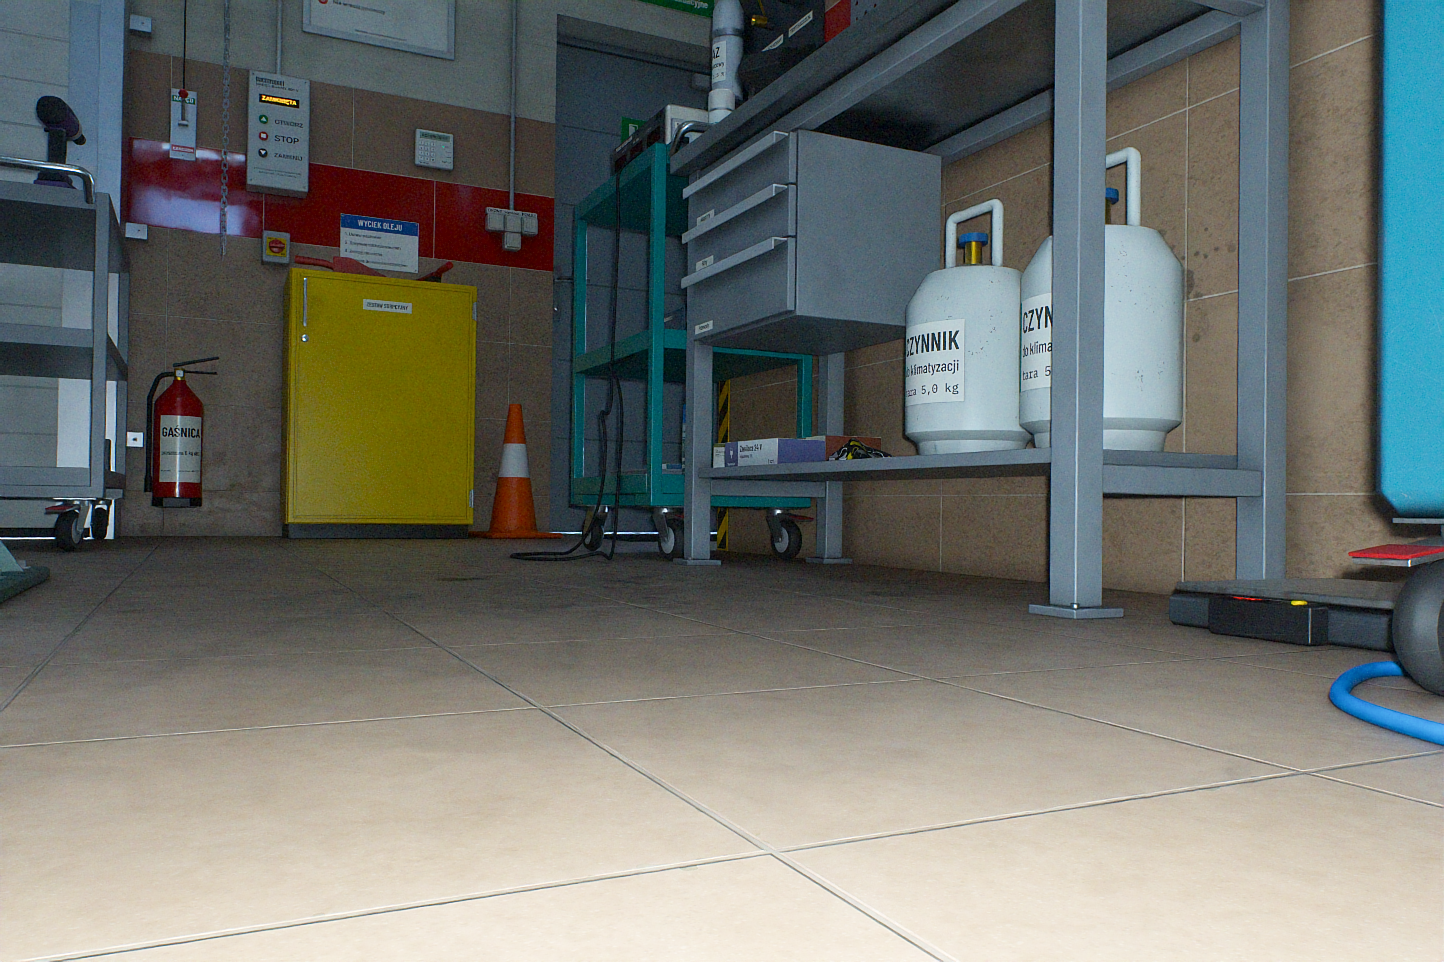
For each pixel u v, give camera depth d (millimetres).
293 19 3820
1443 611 731
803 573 2061
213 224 3699
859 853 398
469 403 3735
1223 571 1570
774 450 2087
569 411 4466
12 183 2449
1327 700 737
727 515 3054
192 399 3540
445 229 4050
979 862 389
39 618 1127
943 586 1767
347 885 357
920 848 404
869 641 1028
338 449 3546
